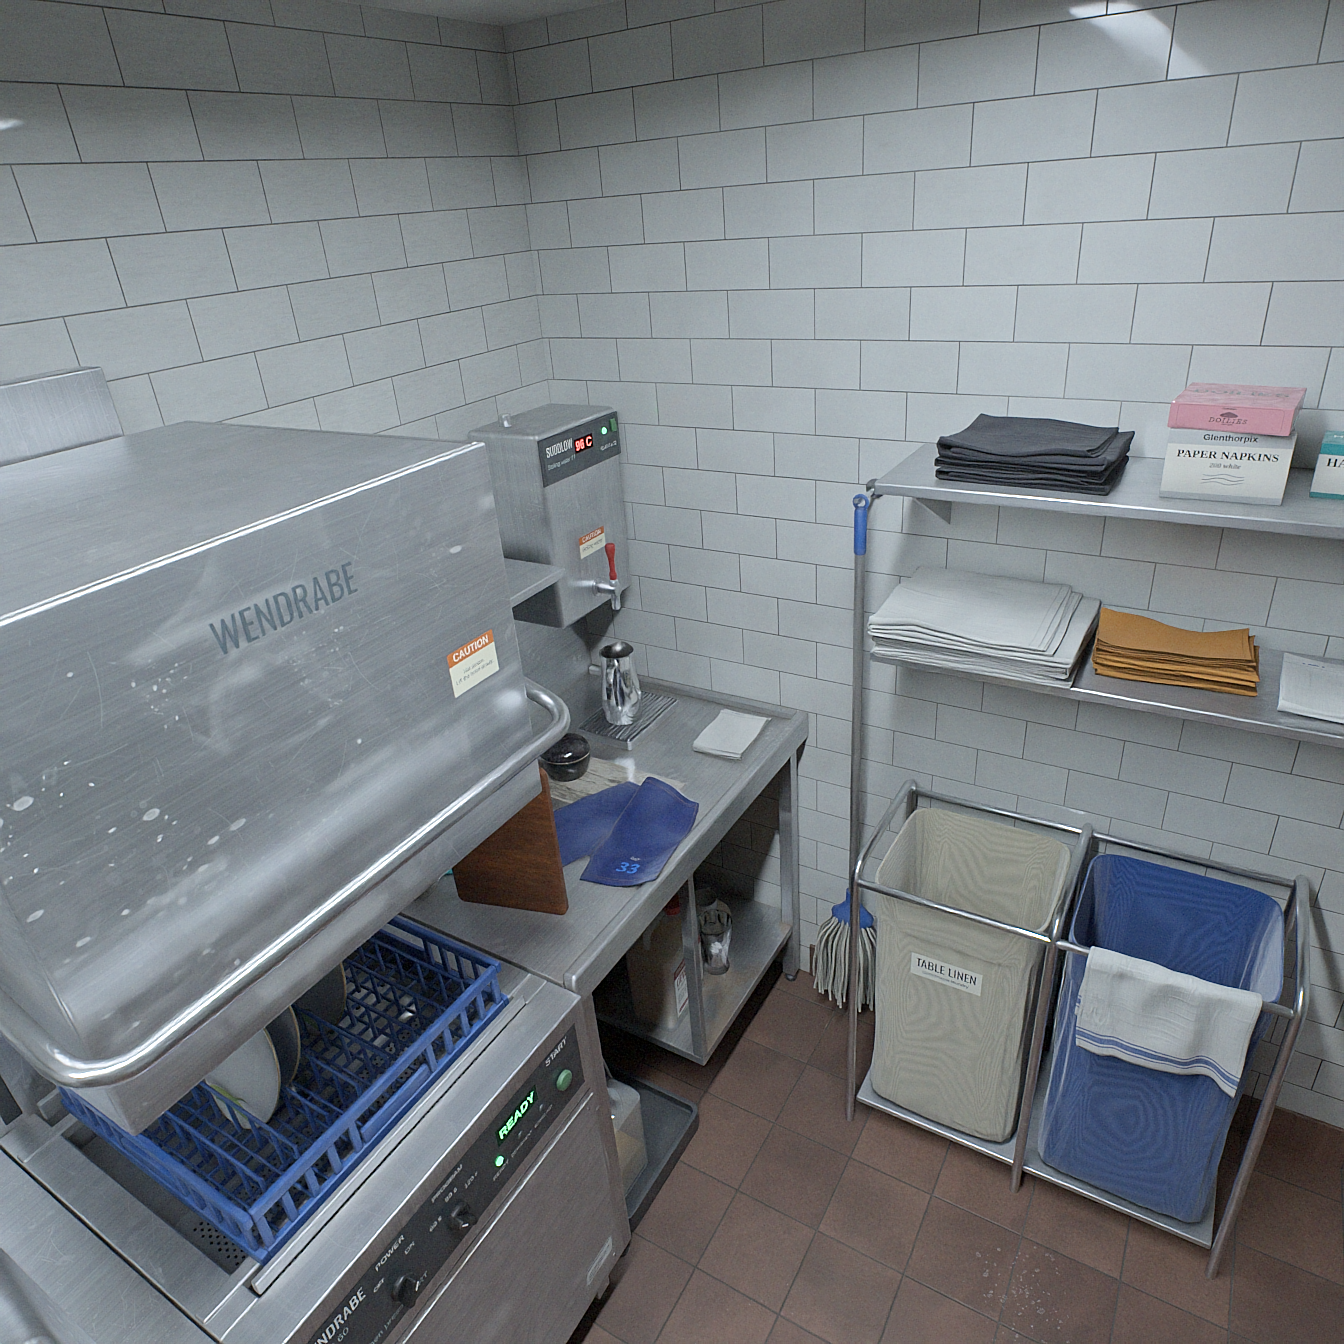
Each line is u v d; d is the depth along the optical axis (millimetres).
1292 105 1361
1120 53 1439
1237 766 1821
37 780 752
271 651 925
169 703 840
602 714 2366
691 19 1749
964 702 2077
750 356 1987
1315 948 1896
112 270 1379
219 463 1144
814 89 1691
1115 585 1795
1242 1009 1581
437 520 1090
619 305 2098
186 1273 1189
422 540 1075
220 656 877
